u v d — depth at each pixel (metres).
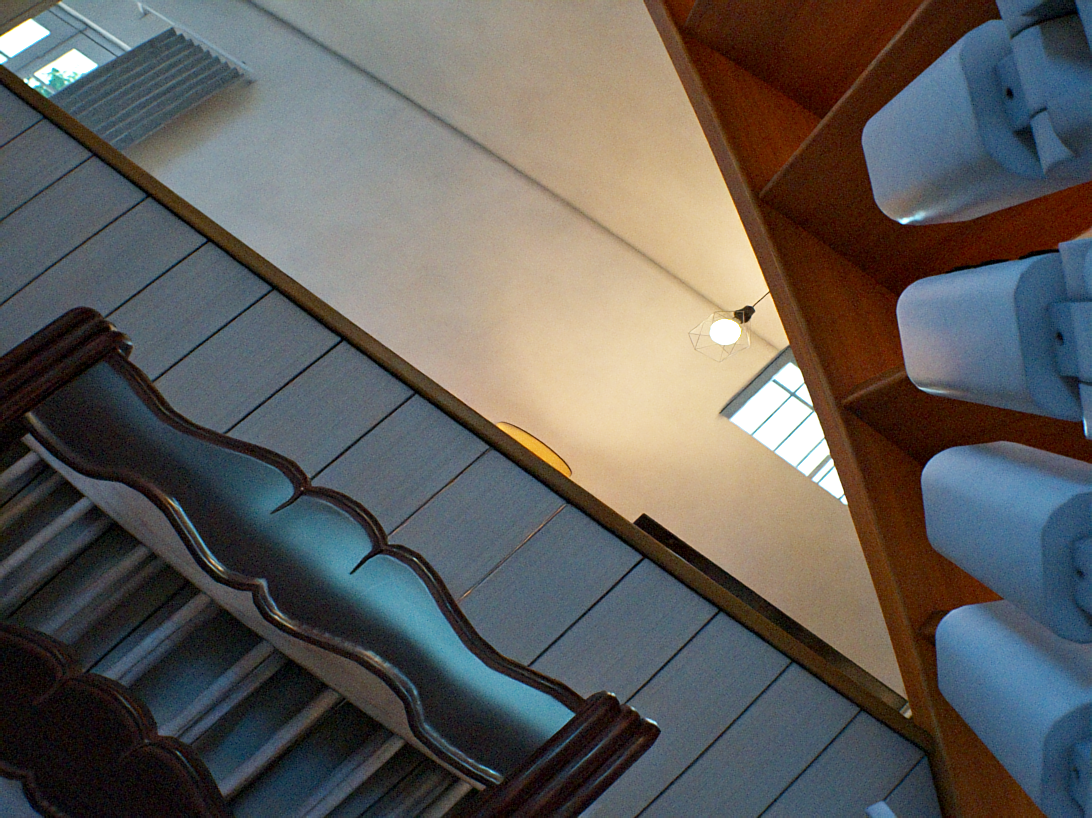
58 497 0.852
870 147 0.078
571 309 3.494
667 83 2.562
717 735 0.878
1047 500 0.059
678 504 3.338
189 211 0.940
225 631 0.841
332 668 0.735
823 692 0.905
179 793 0.420
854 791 0.879
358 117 3.608
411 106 3.657
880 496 0.944
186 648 0.831
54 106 0.954
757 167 1.039
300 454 0.899
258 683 0.750
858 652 3.275
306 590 0.486
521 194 3.606
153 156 3.436
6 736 0.416
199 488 0.499
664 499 3.336
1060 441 0.750
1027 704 0.064
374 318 3.374
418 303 3.415
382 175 3.546
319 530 0.504
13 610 0.815
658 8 1.110
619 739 0.457
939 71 0.058
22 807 0.571
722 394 3.484
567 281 3.525
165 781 0.422
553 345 3.443
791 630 2.928
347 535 0.506
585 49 2.650
